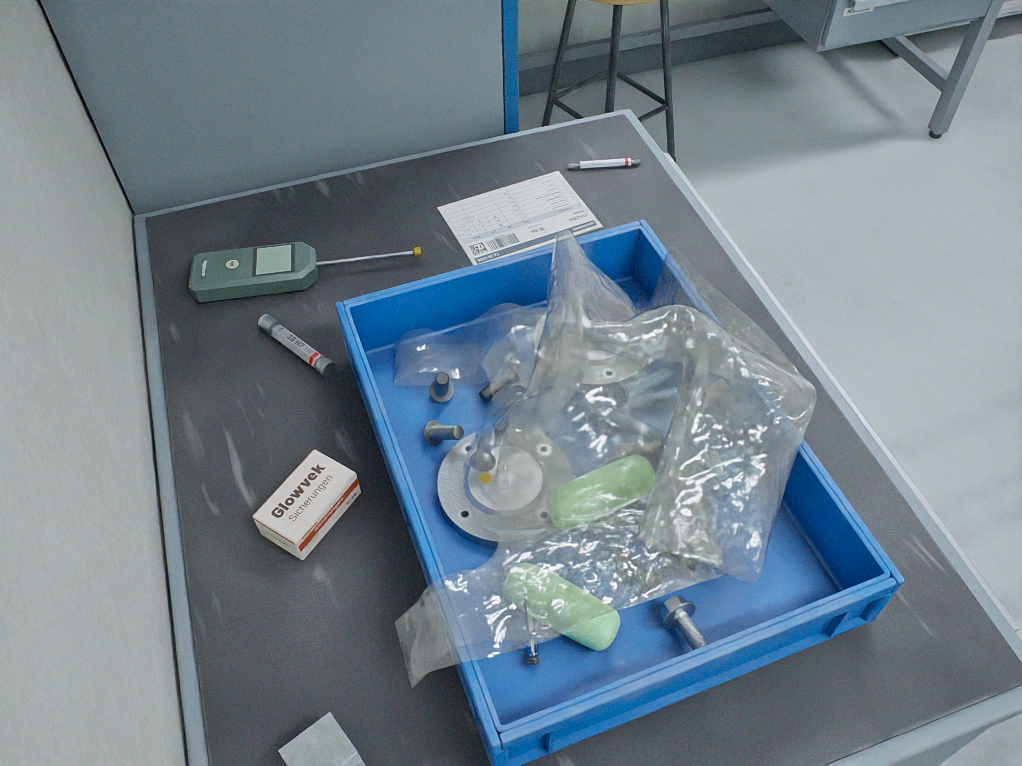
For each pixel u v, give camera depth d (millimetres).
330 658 629
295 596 660
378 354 796
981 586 663
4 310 490
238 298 860
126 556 597
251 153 959
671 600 620
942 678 614
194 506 711
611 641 607
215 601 658
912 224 2421
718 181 2547
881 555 593
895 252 2350
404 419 749
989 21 2365
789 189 2521
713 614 634
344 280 875
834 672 618
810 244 2373
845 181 2543
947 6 2268
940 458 1928
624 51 2831
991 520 1828
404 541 689
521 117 2759
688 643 605
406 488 632
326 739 562
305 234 919
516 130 1057
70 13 788
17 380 481
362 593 661
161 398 787
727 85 2863
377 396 685
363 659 628
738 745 587
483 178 975
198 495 717
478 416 750
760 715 600
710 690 611
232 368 803
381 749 589
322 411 771
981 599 656
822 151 2634
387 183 971
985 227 2411
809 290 2262
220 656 631
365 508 708
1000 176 2553
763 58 2966
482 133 1042
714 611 636
